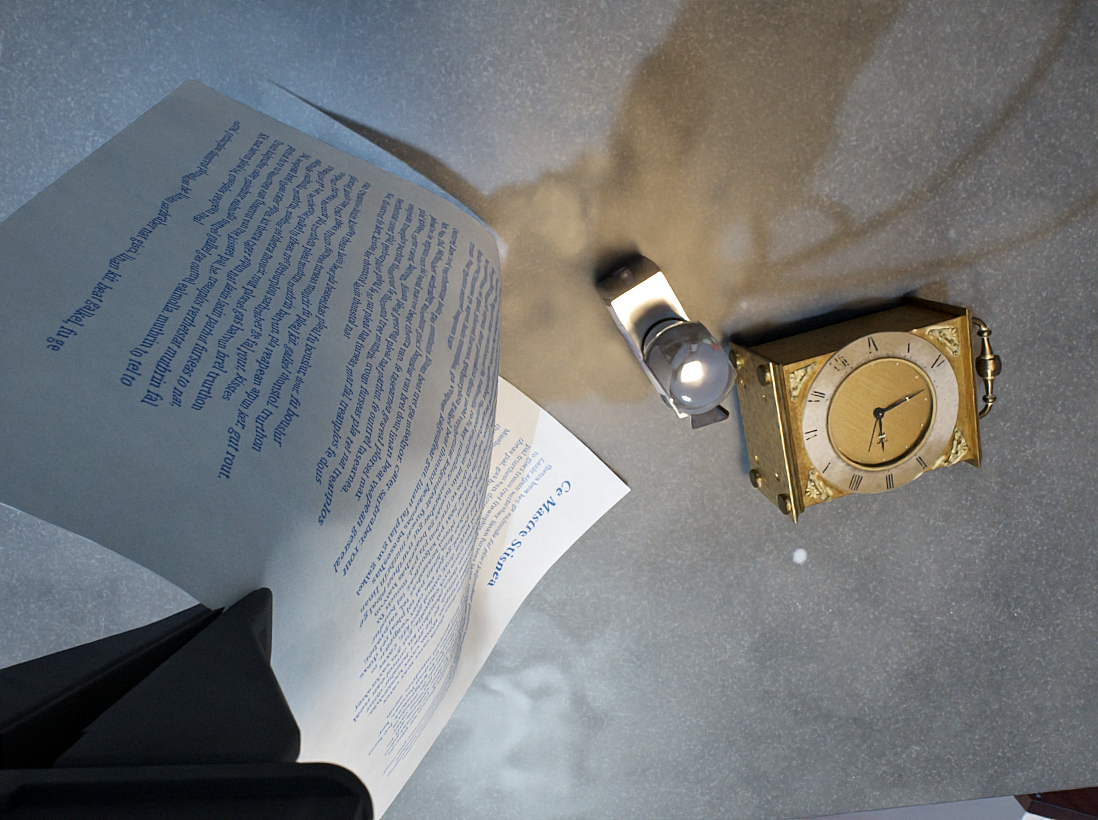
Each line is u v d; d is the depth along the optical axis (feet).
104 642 0.368
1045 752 1.434
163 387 0.518
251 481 0.518
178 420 0.505
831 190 1.132
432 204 1.001
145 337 0.542
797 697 1.370
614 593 1.293
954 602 1.335
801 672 1.356
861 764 1.418
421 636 0.846
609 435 1.216
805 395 1.050
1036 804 2.222
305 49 1.041
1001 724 1.411
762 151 1.111
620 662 1.330
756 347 1.139
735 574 1.296
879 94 1.099
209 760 0.244
